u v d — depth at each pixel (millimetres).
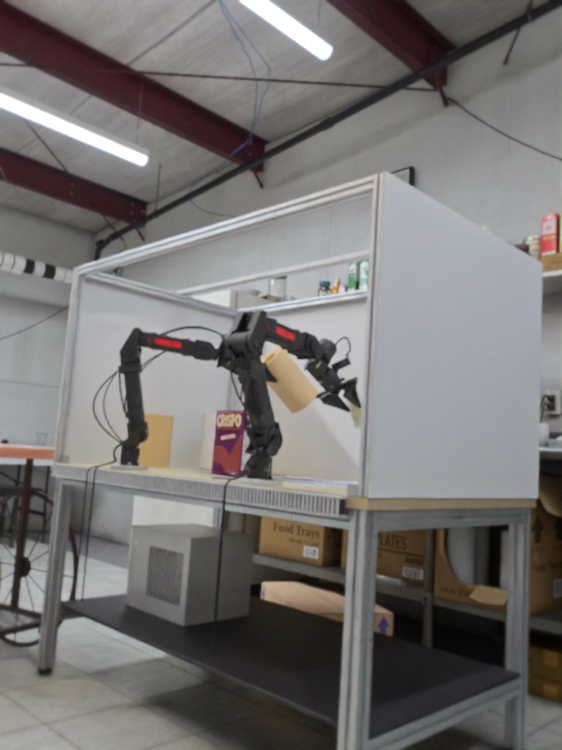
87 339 2517
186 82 4136
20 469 5717
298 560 3226
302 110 4396
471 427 1716
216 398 2957
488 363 1794
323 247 4336
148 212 5912
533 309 2010
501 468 1824
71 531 2519
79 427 2480
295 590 3020
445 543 2616
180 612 2175
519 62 3507
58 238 6292
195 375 2878
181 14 3521
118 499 5638
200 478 1815
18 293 5996
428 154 3843
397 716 1507
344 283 4166
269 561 3287
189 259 5375
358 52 3823
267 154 4205
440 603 2607
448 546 2591
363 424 1439
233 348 1681
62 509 2360
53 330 6147
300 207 1669
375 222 1493
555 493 2469
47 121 3588
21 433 5895
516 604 1938
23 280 6033
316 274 4348
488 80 3626
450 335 1659
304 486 1746
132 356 2158
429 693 1673
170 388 2781
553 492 2462
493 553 2824
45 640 2297
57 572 2349
